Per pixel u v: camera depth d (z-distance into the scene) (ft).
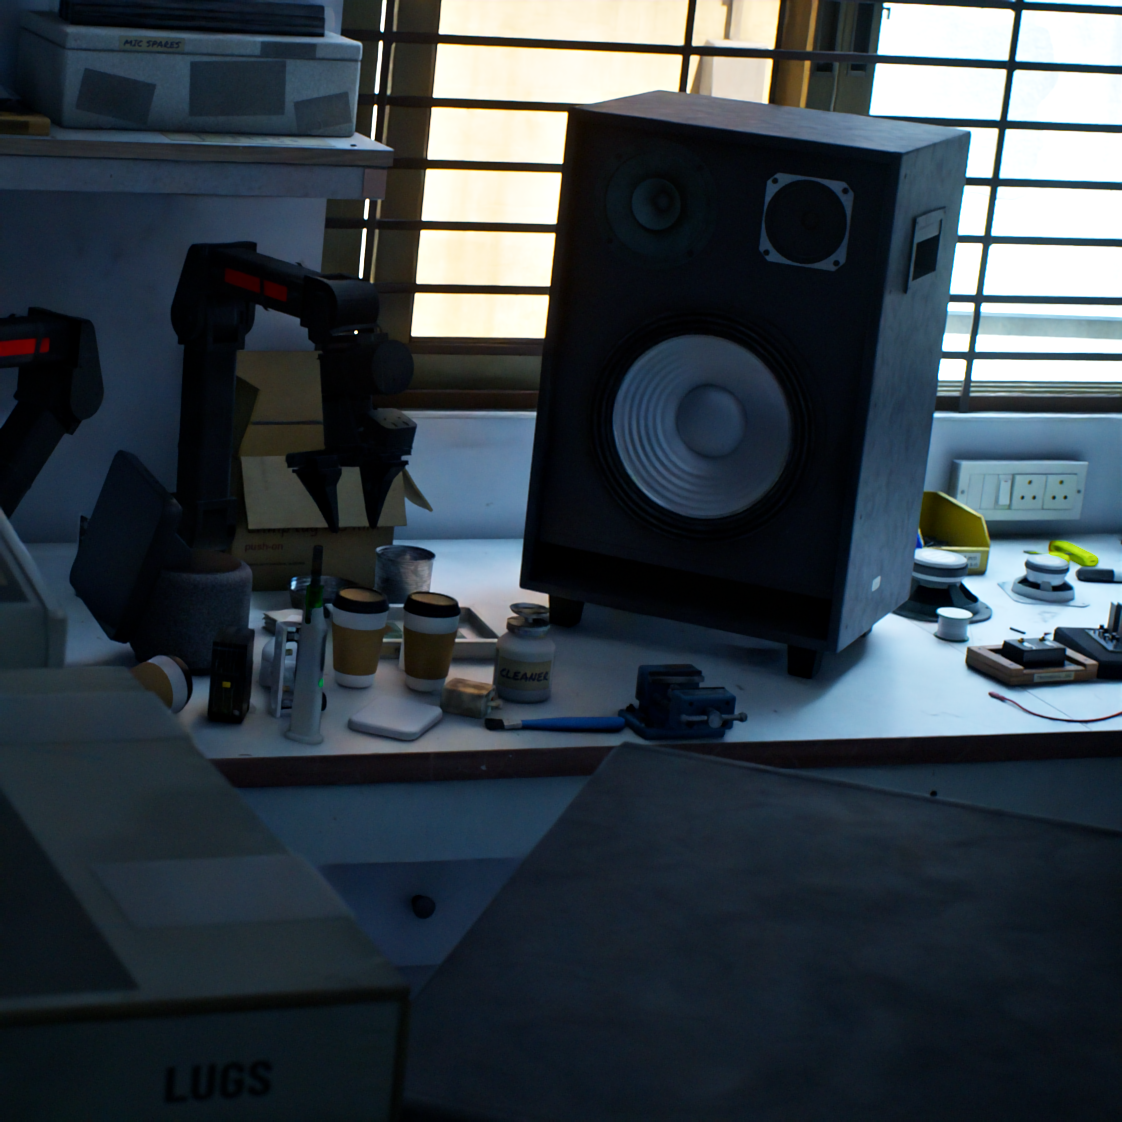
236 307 12.089
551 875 3.959
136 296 13.043
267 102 12.117
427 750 10.948
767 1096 3.362
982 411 14.563
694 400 12.198
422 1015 3.500
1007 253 21.869
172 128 12.020
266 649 11.500
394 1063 2.677
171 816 3.016
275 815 10.845
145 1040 2.591
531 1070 3.379
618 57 13.625
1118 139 21.898
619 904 3.879
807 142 11.633
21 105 12.439
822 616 12.320
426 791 11.004
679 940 3.779
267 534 12.681
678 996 3.610
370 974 2.677
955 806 4.343
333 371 11.387
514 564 13.468
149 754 3.188
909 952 3.799
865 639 12.758
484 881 11.582
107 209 12.902
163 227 12.998
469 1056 3.402
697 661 12.265
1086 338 22.258
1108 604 13.597
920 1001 3.652
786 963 3.734
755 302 11.915
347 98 12.220
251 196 13.081
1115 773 11.908
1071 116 21.732
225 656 10.980
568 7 13.491
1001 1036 3.571
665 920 3.839
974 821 4.289
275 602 12.606
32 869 2.852
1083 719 11.883
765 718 11.615
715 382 12.185
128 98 11.930
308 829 10.899
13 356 11.326
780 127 11.942
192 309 12.006
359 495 12.693
